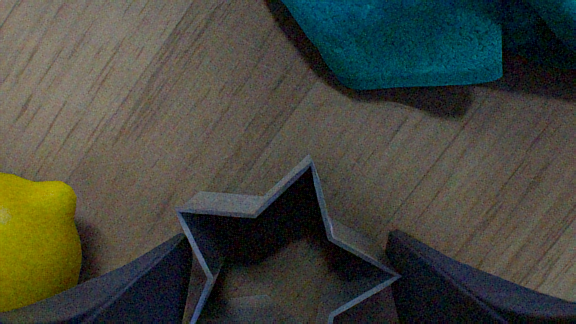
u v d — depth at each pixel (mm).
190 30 158
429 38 139
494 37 134
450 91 156
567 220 158
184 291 144
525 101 155
